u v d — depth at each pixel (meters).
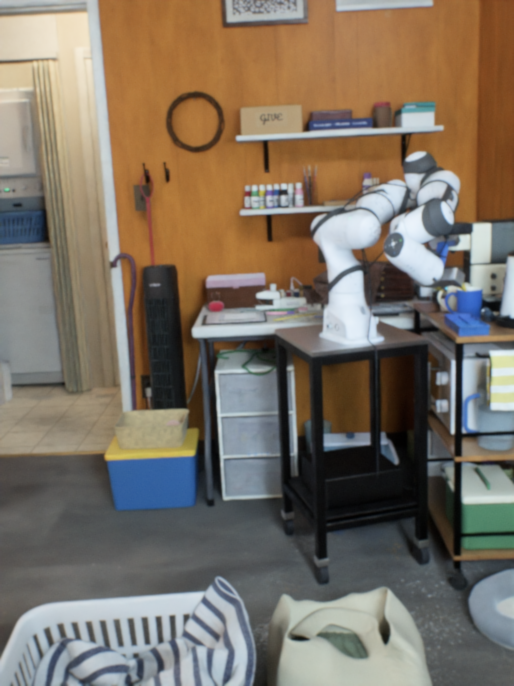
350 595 1.869
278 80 3.085
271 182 3.175
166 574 2.388
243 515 2.787
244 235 3.226
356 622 1.799
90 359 4.679
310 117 3.060
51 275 4.648
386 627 1.806
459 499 2.144
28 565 2.490
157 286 3.033
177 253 3.248
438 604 2.145
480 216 3.125
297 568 2.385
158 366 3.114
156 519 2.790
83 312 4.566
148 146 3.151
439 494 2.609
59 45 4.274
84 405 4.339
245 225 3.217
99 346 4.659
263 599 2.216
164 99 3.108
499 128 2.824
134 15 3.038
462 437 2.269
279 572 2.366
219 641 1.623
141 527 2.730
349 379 3.361
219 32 3.047
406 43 3.046
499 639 1.924
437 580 2.273
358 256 3.239
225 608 1.739
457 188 2.204
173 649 1.771
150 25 3.045
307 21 3.013
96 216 4.476
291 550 2.504
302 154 3.148
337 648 1.631
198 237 3.231
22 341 4.744
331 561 2.418
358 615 1.815
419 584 2.256
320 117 3.005
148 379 3.369
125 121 3.130
